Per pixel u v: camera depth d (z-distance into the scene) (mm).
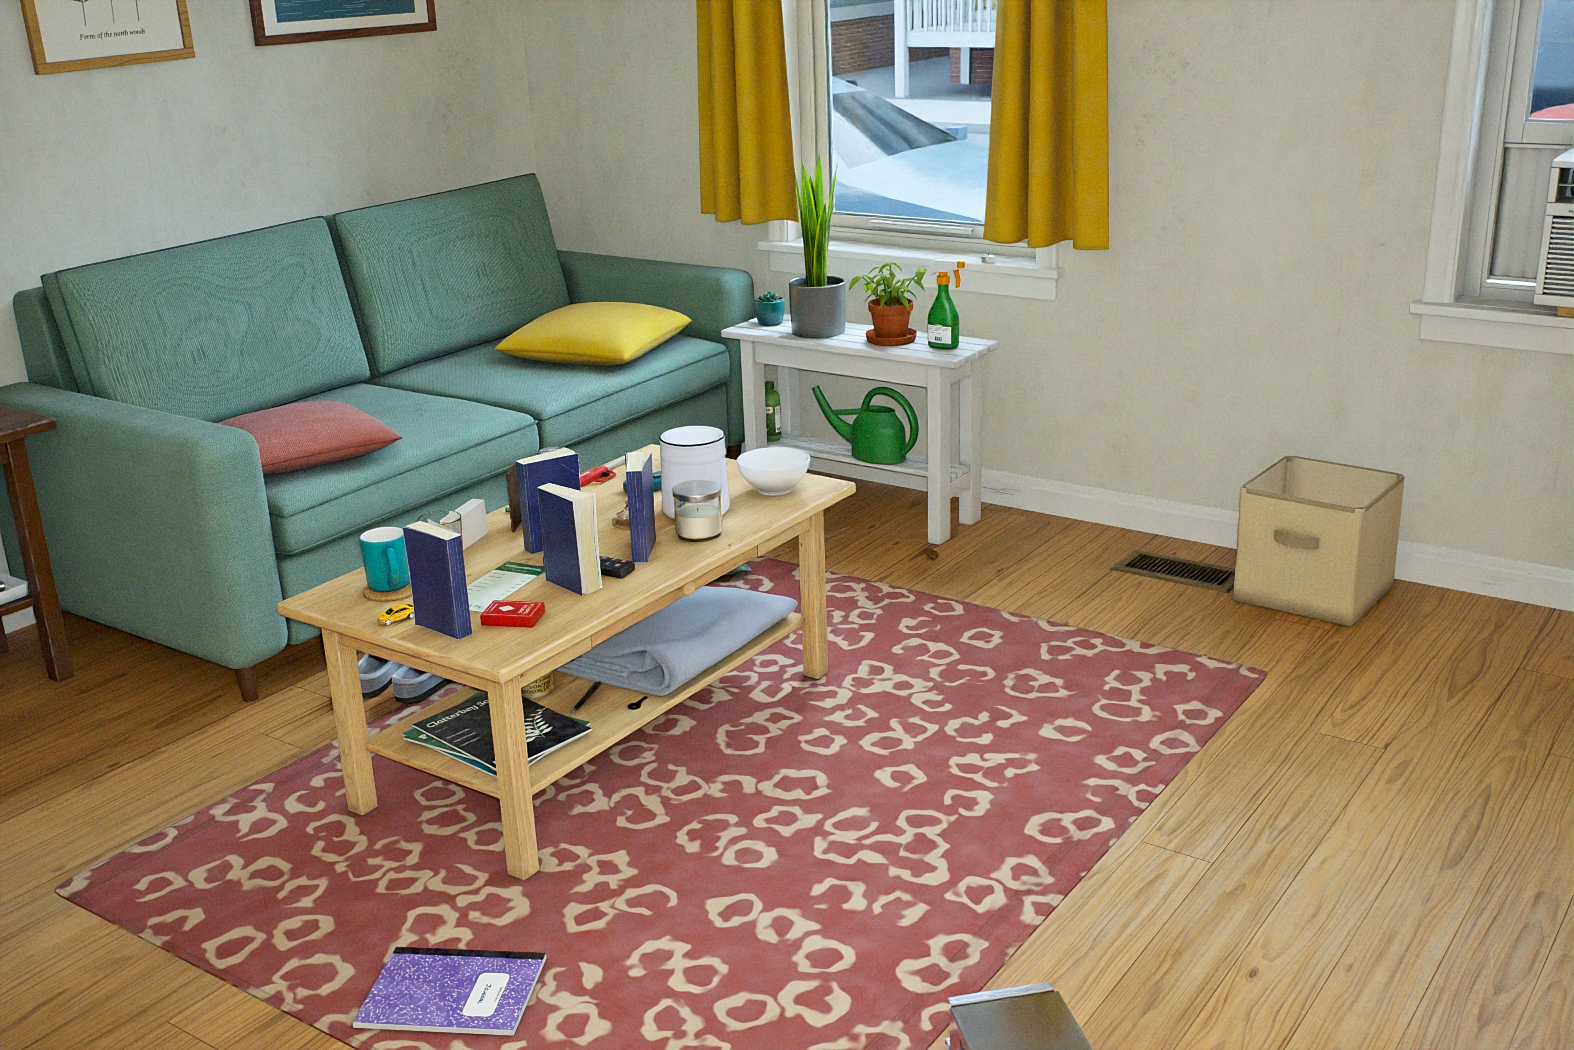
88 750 3309
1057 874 2742
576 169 4991
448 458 3755
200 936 2670
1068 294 4158
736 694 3422
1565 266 3362
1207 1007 2406
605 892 2742
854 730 3251
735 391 4659
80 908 2769
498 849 2883
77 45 3777
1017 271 4172
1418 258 3634
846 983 2484
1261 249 3833
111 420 3417
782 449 3374
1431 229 3583
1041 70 3859
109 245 3945
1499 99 3509
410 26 4557
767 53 4375
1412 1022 2358
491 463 3871
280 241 4036
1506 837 2806
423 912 2707
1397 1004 2397
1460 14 3420
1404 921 2589
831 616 3784
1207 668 3453
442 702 3125
